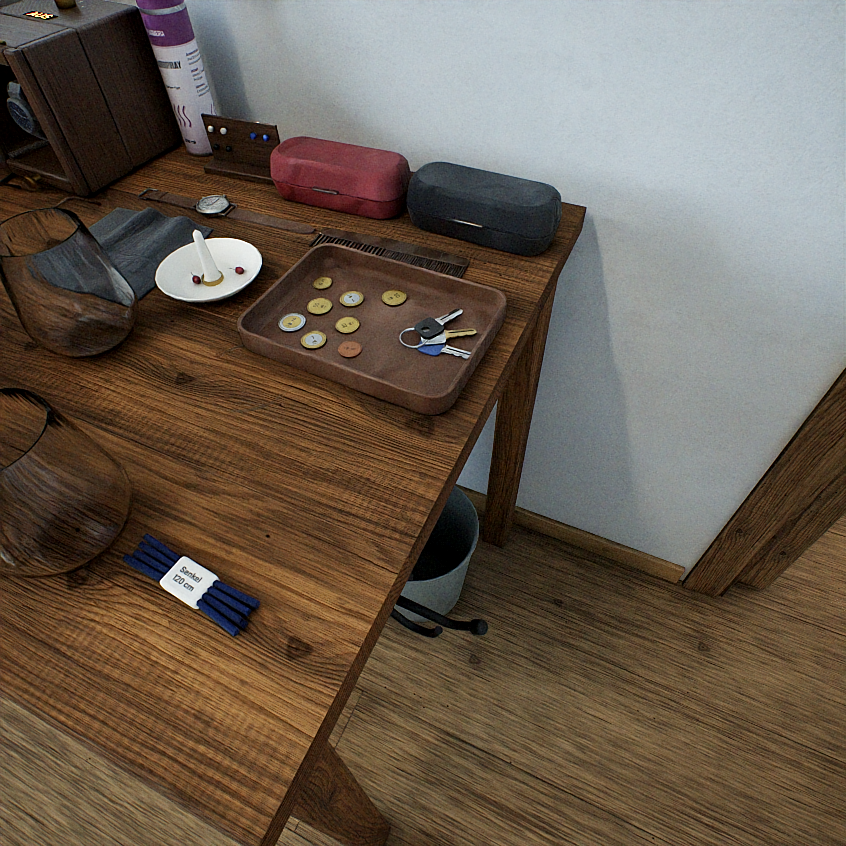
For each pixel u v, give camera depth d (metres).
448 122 0.686
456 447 0.446
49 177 0.698
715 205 0.626
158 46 0.666
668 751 0.974
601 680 1.048
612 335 0.806
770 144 0.565
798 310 0.671
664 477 0.970
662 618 1.118
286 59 0.715
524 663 1.070
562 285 0.782
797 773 0.949
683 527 1.043
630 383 0.855
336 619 0.362
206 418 0.471
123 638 0.357
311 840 0.906
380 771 0.964
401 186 0.632
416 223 0.632
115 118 0.690
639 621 1.116
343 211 0.662
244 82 0.764
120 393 0.491
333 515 0.410
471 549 0.965
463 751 0.980
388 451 0.445
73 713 0.330
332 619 0.362
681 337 0.762
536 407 0.979
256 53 0.726
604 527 1.147
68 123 0.644
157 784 0.307
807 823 0.906
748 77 0.534
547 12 0.564
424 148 0.723
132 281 0.589
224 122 0.695
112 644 0.355
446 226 0.614
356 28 0.652
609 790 0.940
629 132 0.610
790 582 1.159
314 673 0.341
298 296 0.564
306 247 0.624
